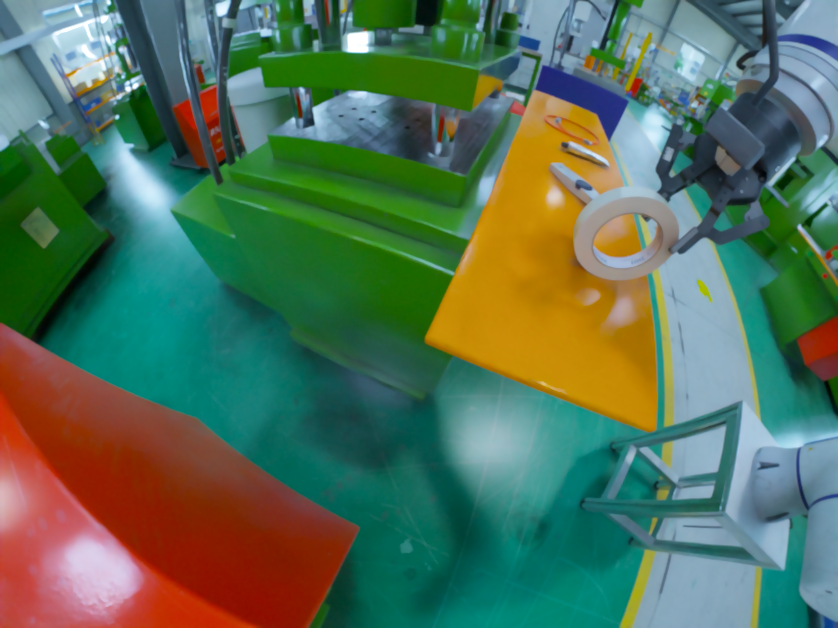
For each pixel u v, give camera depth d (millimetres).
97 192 1582
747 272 1722
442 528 745
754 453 311
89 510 93
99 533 87
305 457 839
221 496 295
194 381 928
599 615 515
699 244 1772
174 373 932
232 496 319
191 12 3374
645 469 831
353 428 908
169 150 2033
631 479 814
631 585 563
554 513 766
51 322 936
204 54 4583
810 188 1089
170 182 1683
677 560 578
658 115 6052
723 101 2164
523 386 1025
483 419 952
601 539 695
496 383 1028
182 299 1124
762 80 68
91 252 1093
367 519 749
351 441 884
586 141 505
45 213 689
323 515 474
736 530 241
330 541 356
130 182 1741
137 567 90
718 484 322
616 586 574
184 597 94
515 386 1024
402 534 729
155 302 1101
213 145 1582
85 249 1032
